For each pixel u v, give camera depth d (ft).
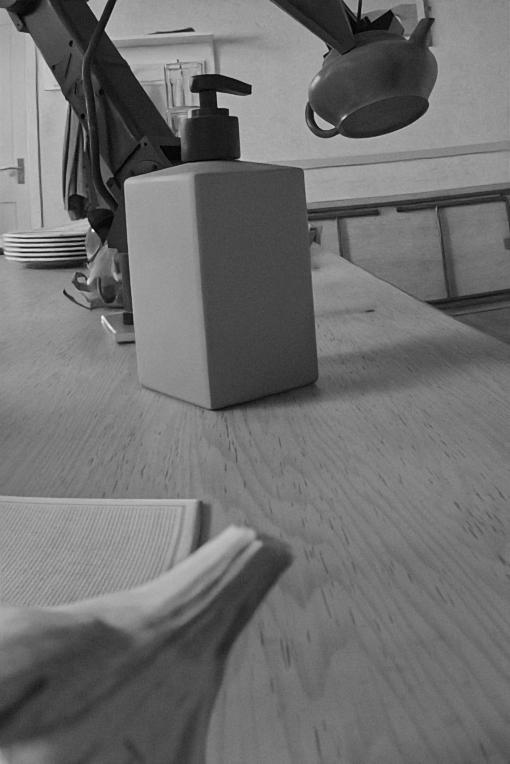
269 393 1.249
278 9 15.038
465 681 0.383
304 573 0.589
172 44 14.699
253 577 0.267
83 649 0.220
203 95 1.441
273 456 0.938
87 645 0.223
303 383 1.299
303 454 0.938
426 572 0.565
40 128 14.269
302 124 14.593
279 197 1.354
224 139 1.392
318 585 0.563
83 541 0.657
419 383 1.249
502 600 0.491
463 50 15.087
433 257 13.842
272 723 0.358
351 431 1.022
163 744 0.202
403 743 0.322
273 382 1.258
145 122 2.071
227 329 1.225
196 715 0.221
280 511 0.746
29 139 14.166
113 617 0.245
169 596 0.258
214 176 1.278
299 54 14.875
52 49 2.234
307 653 0.448
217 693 0.237
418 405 1.116
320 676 0.414
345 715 0.361
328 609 0.517
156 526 0.702
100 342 1.818
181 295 1.253
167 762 0.197
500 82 14.994
